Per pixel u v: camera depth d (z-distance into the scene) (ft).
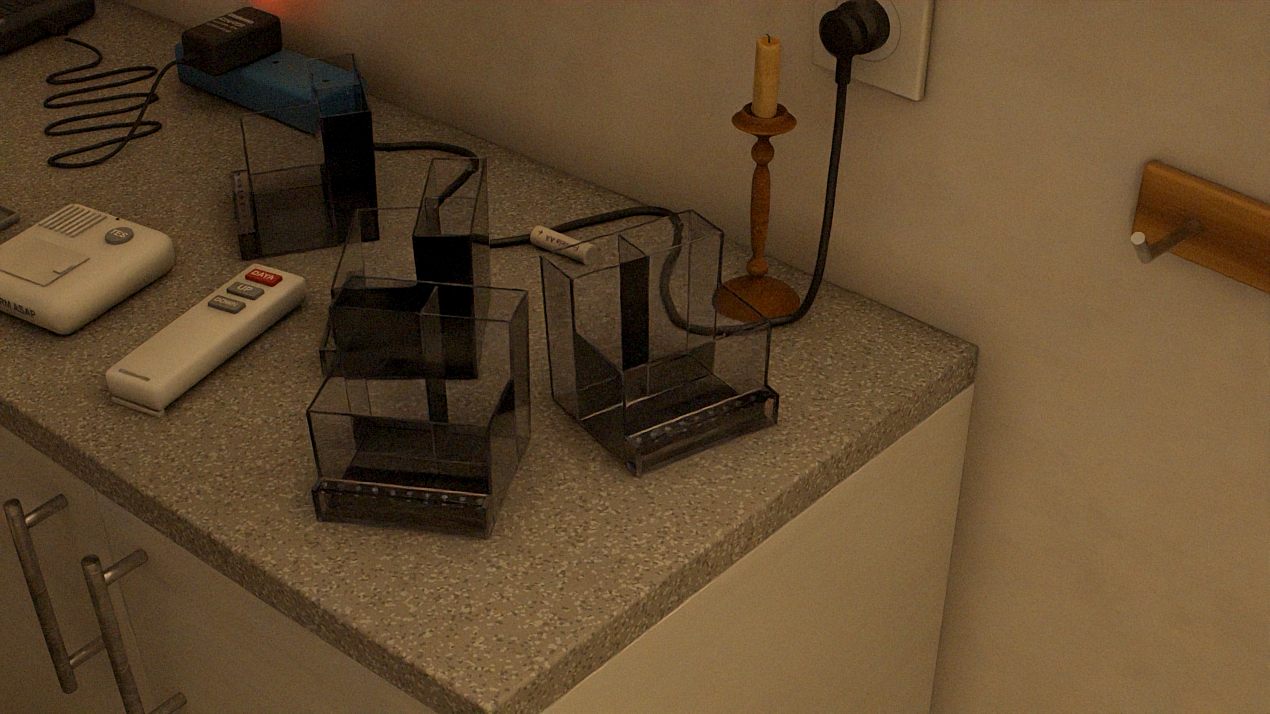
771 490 3.233
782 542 3.337
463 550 3.017
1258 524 3.536
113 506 3.300
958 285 3.617
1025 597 4.039
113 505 3.297
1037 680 4.177
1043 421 3.703
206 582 3.229
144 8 4.678
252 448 3.170
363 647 2.870
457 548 3.019
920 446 3.664
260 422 3.231
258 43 4.119
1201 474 3.546
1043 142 3.291
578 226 3.871
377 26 4.157
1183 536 3.667
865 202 3.626
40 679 4.166
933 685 4.405
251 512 3.033
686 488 3.211
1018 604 4.066
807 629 3.618
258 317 3.390
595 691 2.999
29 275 3.357
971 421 3.819
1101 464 3.681
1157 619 3.845
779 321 3.636
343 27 4.231
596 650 2.939
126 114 4.157
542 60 3.908
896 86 3.369
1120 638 3.943
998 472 3.862
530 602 2.937
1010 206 3.424
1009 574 4.026
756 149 3.442
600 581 2.995
